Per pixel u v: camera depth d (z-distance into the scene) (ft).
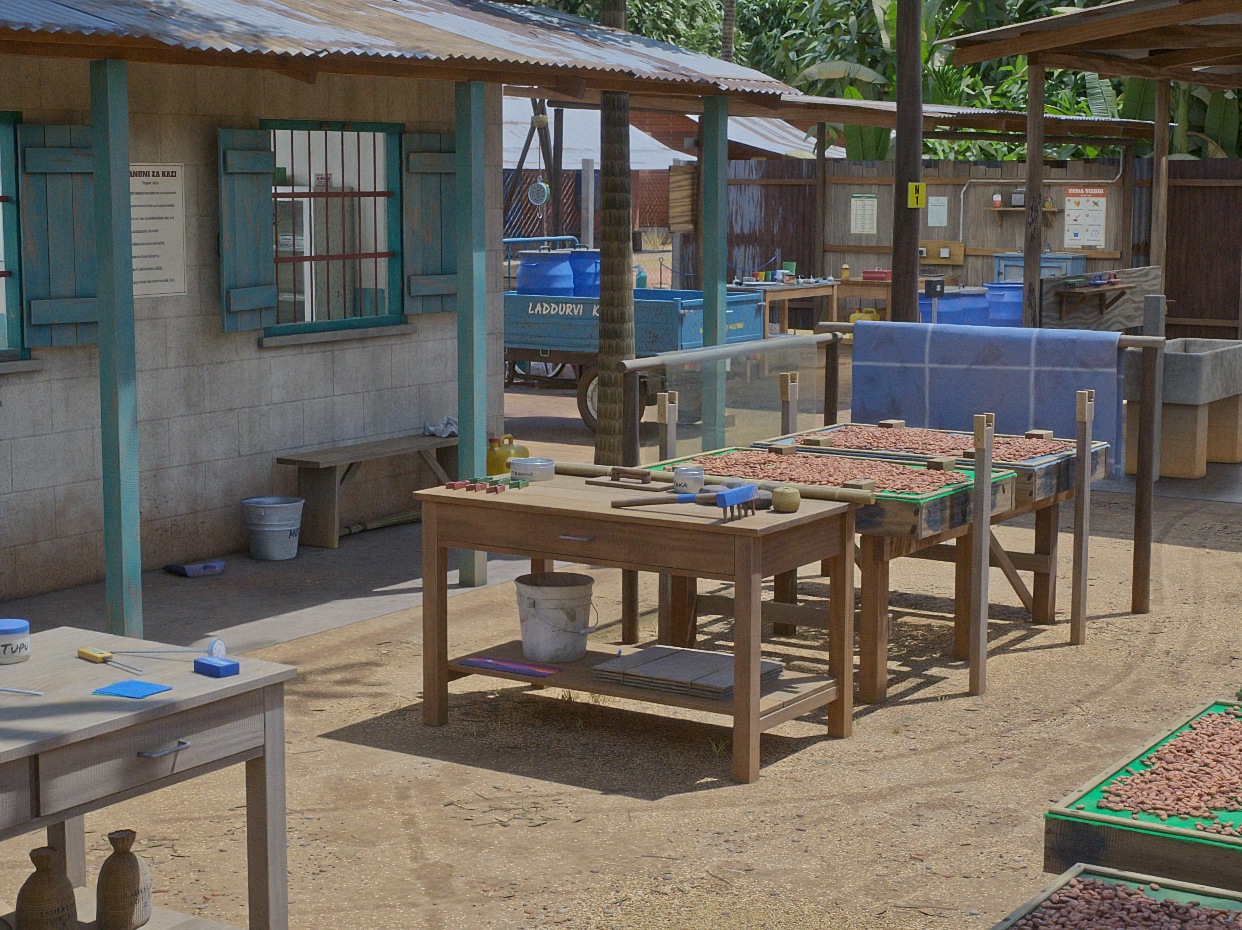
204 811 19.966
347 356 35.258
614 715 23.511
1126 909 13.125
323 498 33.795
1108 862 14.944
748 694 20.796
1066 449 27.639
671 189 66.746
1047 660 26.198
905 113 35.014
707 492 21.889
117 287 24.404
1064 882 13.610
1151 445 28.646
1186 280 69.288
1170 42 38.650
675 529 21.050
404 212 36.082
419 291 36.352
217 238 32.075
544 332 48.147
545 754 21.938
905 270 35.310
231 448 33.106
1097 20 39.836
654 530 21.188
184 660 14.658
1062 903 13.257
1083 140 64.447
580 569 32.081
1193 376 41.016
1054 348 29.156
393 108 35.766
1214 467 43.175
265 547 32.648
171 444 32.010
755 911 17.310
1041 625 28.212
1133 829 14.812
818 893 17.744
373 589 30.469
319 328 34.639
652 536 21.210
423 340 36.920
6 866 18.381
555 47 32.634
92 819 19.713
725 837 19.226
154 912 15.177
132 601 24.978
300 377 34.323
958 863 18.520
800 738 22.578
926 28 89.112
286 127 33.619
